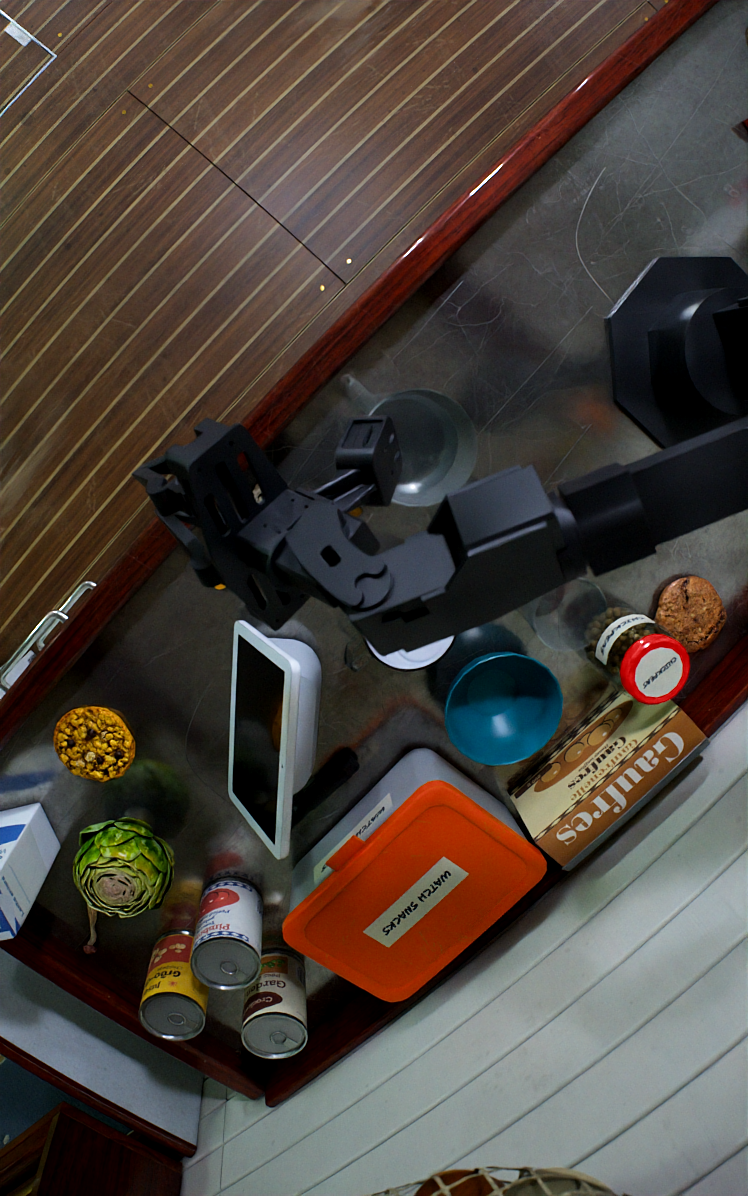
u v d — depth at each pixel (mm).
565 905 744
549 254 696
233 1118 868
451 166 1496
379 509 740
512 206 683
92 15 1355
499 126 1482
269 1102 825
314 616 759
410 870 708
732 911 576
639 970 607
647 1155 460
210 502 434
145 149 1437
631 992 595
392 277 653
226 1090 931
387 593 368
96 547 1618
